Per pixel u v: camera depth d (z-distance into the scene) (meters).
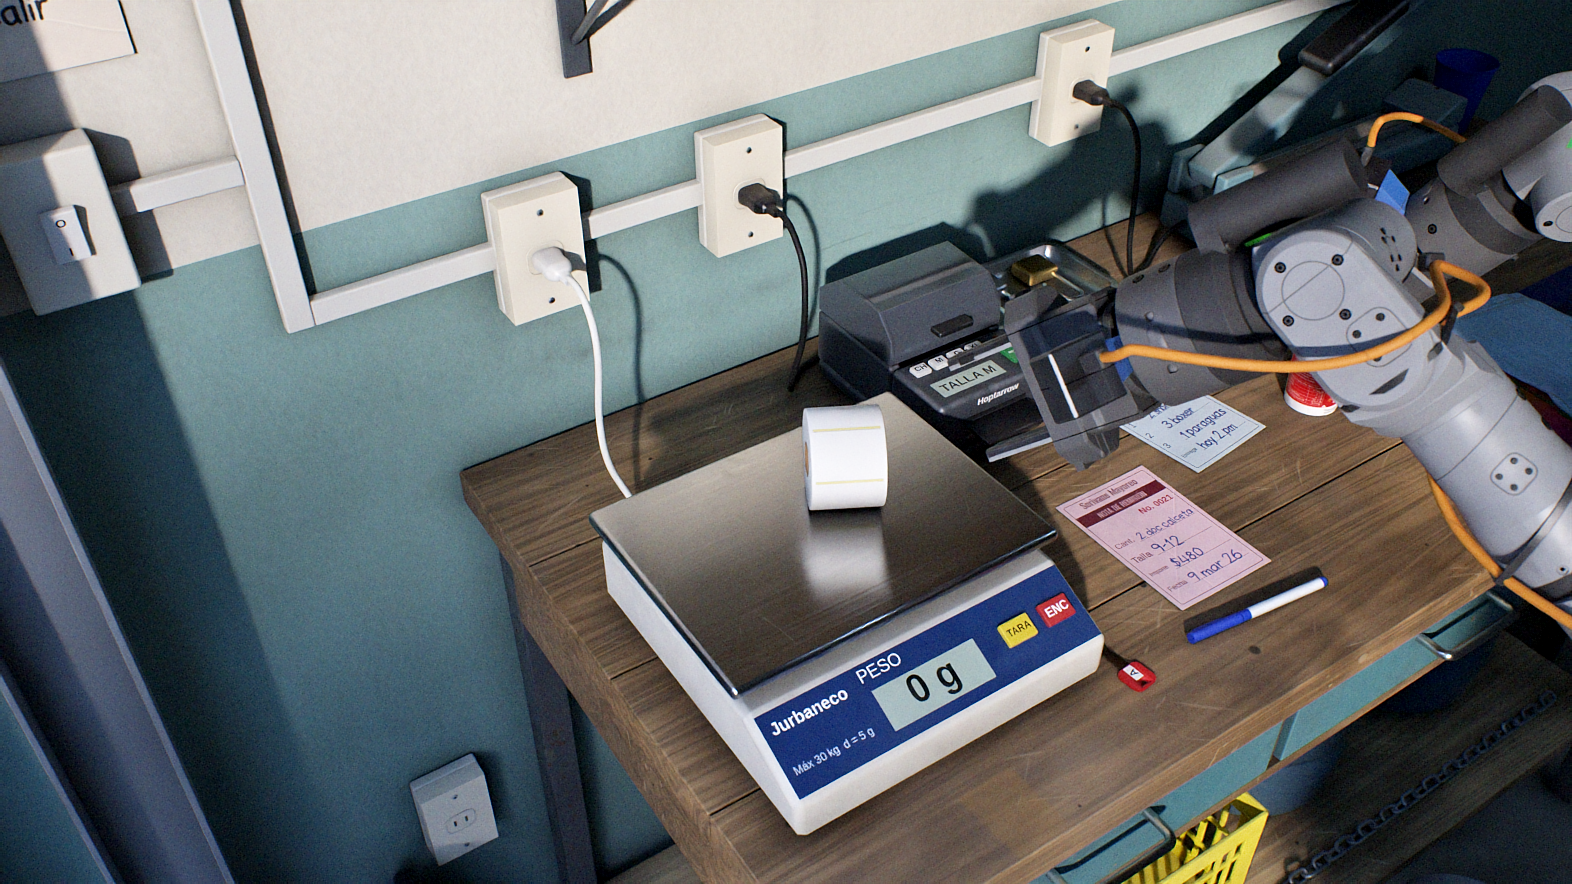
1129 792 0.948
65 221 0.887
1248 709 1.005
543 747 1.437
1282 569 1.121
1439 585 1.105
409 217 1.071
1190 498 1.192
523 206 1.082
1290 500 1.190
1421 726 1.869
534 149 1.101
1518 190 1.028
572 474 1.221
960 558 0.992
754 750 0.912
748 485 1.057
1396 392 0.731
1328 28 1.503
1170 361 0.812
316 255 1.044
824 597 0.961
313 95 0.977
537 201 1.087
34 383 0.975
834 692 0.929
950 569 0.983
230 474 1.104
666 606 0.956
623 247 1.204
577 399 1.268
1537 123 0.990
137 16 0.885
